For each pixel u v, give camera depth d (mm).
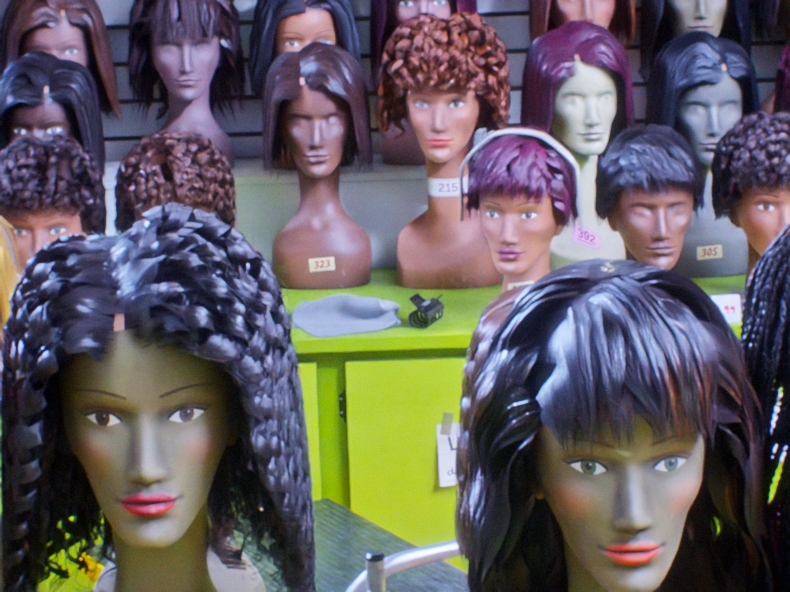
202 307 1522
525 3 4093
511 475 1657
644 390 1498
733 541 1717
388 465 3430
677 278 1575
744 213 3410
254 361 1522
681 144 3395
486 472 1610
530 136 3414
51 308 1520
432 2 3872
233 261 1574
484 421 1591
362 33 4101
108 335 1514
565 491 1548
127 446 1522
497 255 3396
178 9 3841
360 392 3403
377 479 3435
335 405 3428
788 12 3913
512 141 3385
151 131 4138
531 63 3680
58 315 1518
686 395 1509
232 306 1515
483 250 3719
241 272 1547
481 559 1597
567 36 3677
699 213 3739
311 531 1598
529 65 3687
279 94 3649
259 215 3914
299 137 3662
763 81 4145
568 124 3658
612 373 1498
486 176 3361
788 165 3327
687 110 3662
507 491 1562
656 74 3699
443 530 3456
